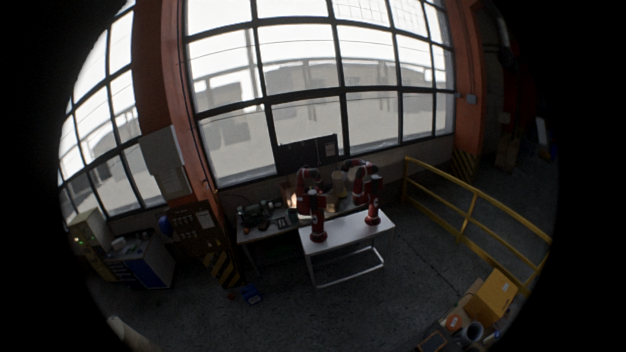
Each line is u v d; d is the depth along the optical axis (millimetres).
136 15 686
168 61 1220
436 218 2842
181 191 1562
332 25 2095
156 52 1013
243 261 2802
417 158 3609
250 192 2699
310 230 2146
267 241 2898
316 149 2691
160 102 1229
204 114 2061
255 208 2385
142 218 2192
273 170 2996
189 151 1731
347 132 2826
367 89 2643
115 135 1598
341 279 2229
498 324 634
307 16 1948
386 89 2742
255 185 2647
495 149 5597
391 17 2221
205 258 1991
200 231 1819
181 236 1757
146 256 1834
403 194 3702
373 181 1880
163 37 1016
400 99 2906
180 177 1513
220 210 2455
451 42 2761
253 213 2367
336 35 2164
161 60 1074
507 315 640
